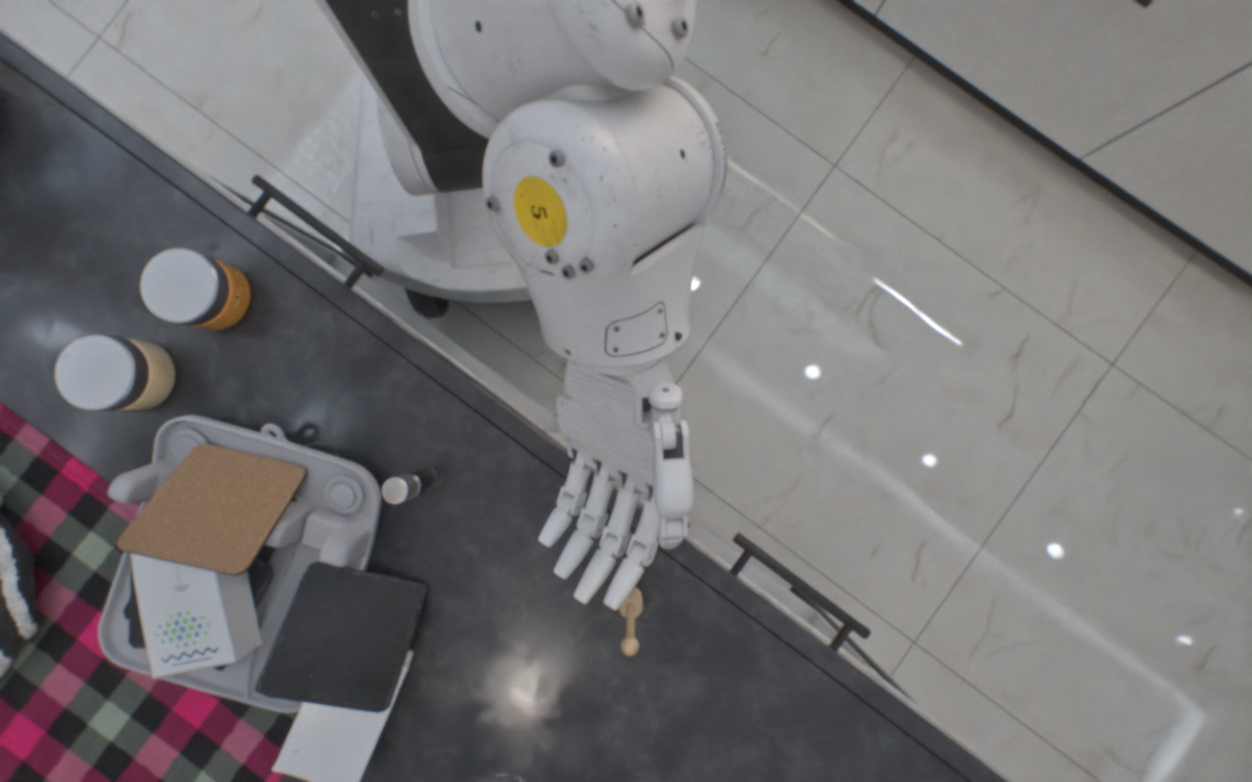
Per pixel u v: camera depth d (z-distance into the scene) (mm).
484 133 258
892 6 1235
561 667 499
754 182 1373
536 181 224
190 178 516
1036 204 1368
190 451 477
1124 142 1173
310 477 492
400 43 574
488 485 505
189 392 509
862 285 1363
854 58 1382
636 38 203
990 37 1158
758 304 1363
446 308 1318
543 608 501
